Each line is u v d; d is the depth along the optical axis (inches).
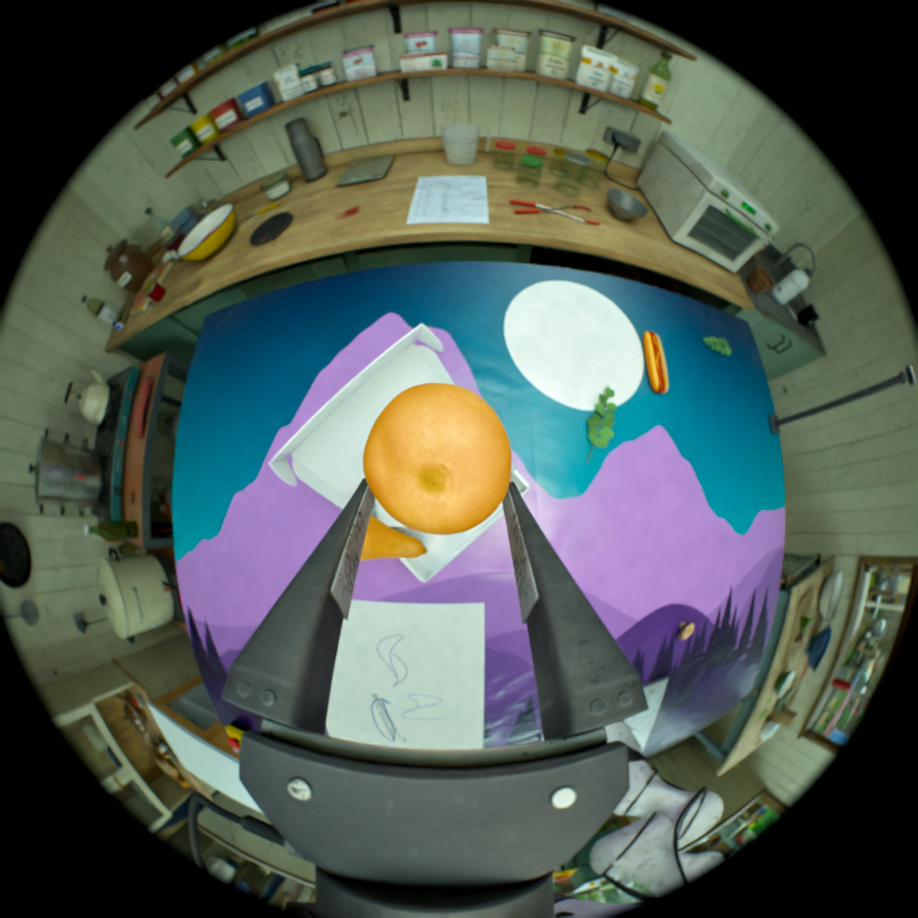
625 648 17.97
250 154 17.80
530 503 19.66
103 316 19.14
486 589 18.93
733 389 20.79
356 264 28.56
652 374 19.90
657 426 20.29
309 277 28.56
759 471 19.62
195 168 14.38
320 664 2.63
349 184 24.69
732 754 15.65
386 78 9.71
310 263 26.47
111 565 20.56
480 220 22.86
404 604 18.82
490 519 18.78
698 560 18.75
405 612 18.74
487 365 20.97
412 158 25.42
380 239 23.19
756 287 21.39
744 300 22.31
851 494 17.81
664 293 22.18
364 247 24.03
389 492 4.54
